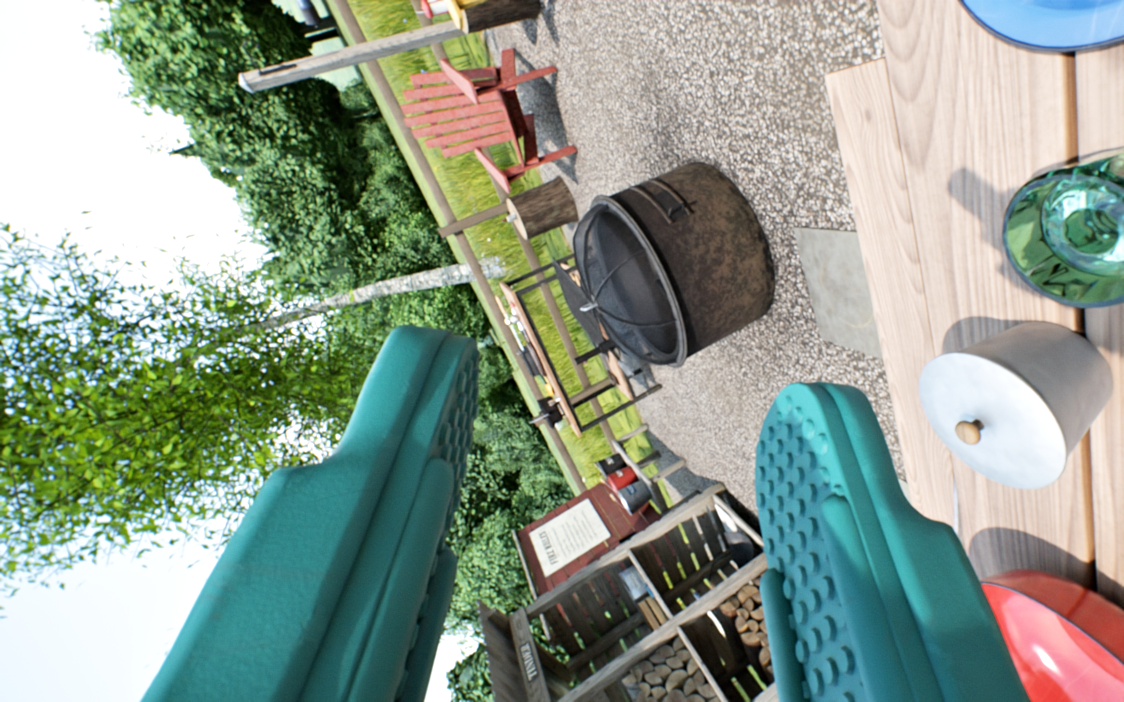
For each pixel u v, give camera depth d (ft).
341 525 0.164
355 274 120.000
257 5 102.122
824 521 0.223
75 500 18.429
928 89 1.492
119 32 95.692
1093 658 1.919
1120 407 1.431
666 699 9.758
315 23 10.765
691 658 10.319
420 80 11.900
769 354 8.615
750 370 9.529
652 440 19.919
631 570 13.045
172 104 101.420
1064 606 1.606
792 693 0.232
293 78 12.620
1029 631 2.050
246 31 97.272
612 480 17.291
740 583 11.410
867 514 0.220
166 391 17.193
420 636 0.213
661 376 14.821
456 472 0.248
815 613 0.236
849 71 2.959
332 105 117.619
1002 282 1.566
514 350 19.180
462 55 17.348
